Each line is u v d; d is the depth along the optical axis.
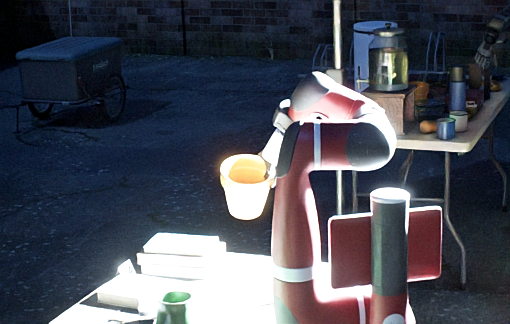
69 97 8.168
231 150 7.555
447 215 4.873
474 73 5.527
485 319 4.595
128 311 2.968
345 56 10.762
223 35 11.265
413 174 6.804
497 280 5.021
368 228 2.307
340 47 4.406
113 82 8.654
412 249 2.337
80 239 5.834
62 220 6.166
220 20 11.237
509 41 10.124
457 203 6.191
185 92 9.564
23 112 9.032
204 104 9.050
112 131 8.241
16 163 7.429
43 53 8.159
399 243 2.270
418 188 6.509
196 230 5.917
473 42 10.264
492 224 5.804
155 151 7.607
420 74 5.887
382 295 2.300
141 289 3.031
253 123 8.318
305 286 2.320
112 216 6.209
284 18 10.958
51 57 8.118
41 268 5.416
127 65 11.012
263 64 10.757
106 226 6.036
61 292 5.094
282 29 10.995
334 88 2.624
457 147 4.625
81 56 8.120
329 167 2.249
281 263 2.312
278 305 2.351
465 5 10.208
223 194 6.550
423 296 4.882
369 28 8.255
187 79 10.148
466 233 5.684
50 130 8.354
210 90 9.606
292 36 10.972
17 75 10.738
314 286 2.334
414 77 5.899
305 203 2.271
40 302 4.979
